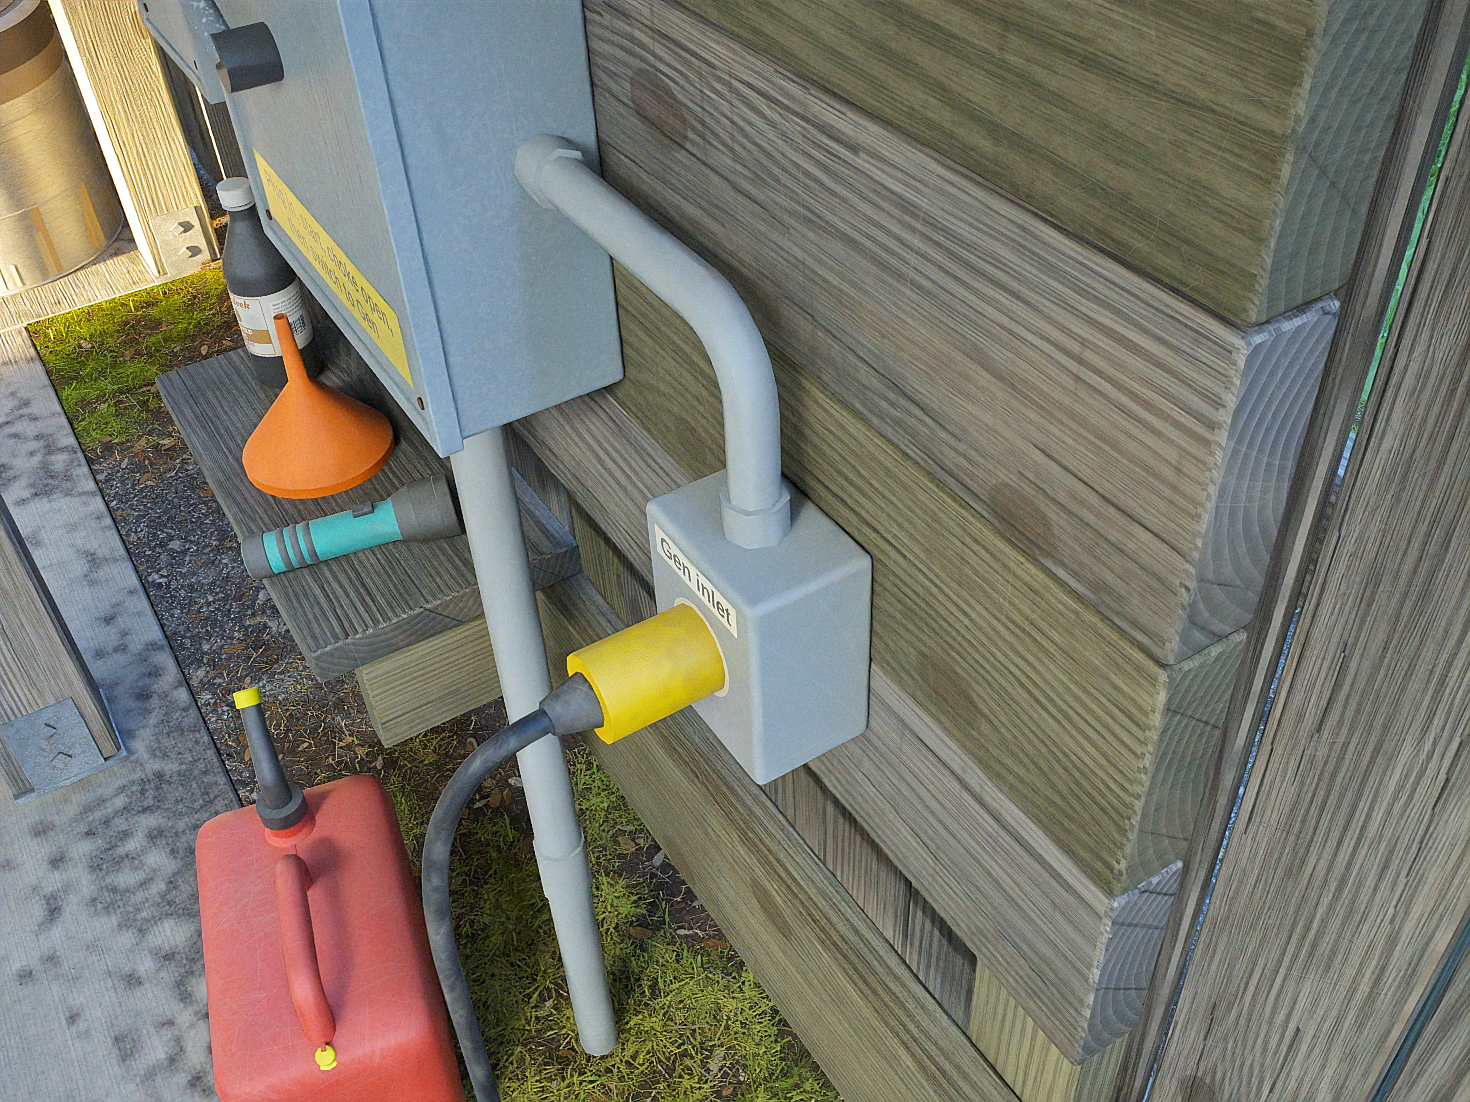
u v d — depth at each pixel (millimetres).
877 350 577
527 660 1124
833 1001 955
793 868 988
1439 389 582
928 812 705
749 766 699
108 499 2315
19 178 2734
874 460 614
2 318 2769
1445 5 517
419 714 1269
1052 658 552
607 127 722
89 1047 1563
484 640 1262
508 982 1605
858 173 539
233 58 753
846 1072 991
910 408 572
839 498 657
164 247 2811
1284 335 410
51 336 2694
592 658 657
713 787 1045
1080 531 504
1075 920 617
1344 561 664
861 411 607
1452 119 3002
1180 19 376
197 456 1333
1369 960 761
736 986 1590
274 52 762
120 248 2969
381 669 1214
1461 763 650
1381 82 366
